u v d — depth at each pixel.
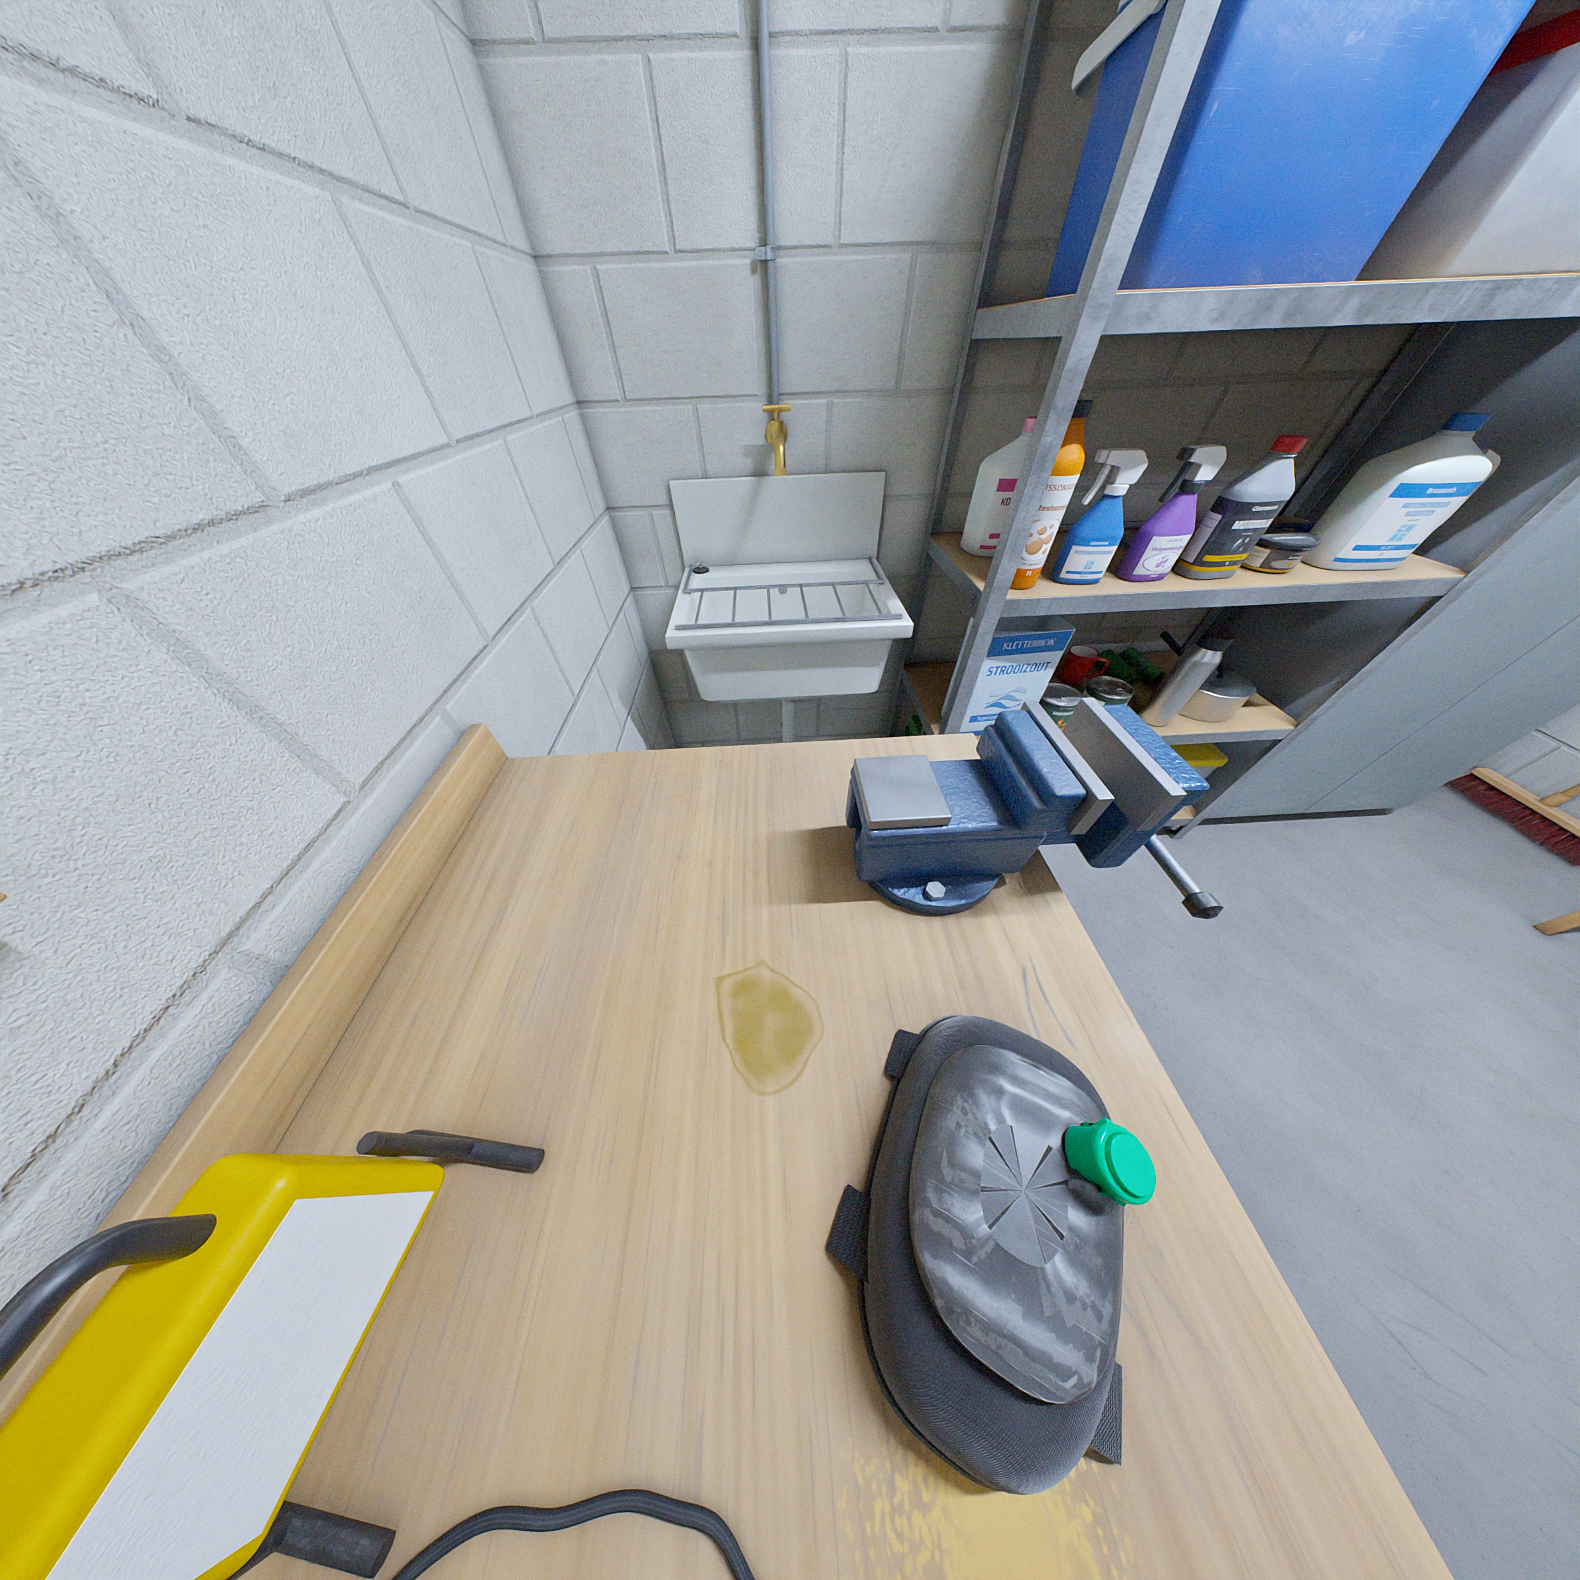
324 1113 0.313
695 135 0.696
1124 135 0.562
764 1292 0.248
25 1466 0.128
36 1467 0.128
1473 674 1.094
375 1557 0.190
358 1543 0.193
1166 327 0.576
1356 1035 1.100
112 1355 0.142
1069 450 0.707
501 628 0.620
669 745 1.559
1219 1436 0.212
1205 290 0.553
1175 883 0.364
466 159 0.604
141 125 0.277
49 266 0.237
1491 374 0.858
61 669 0.233
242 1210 0.166
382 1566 0.195
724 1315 0.242
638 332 0.855
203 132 0.309
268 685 0.329
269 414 0.340
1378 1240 0.854
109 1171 0.240
